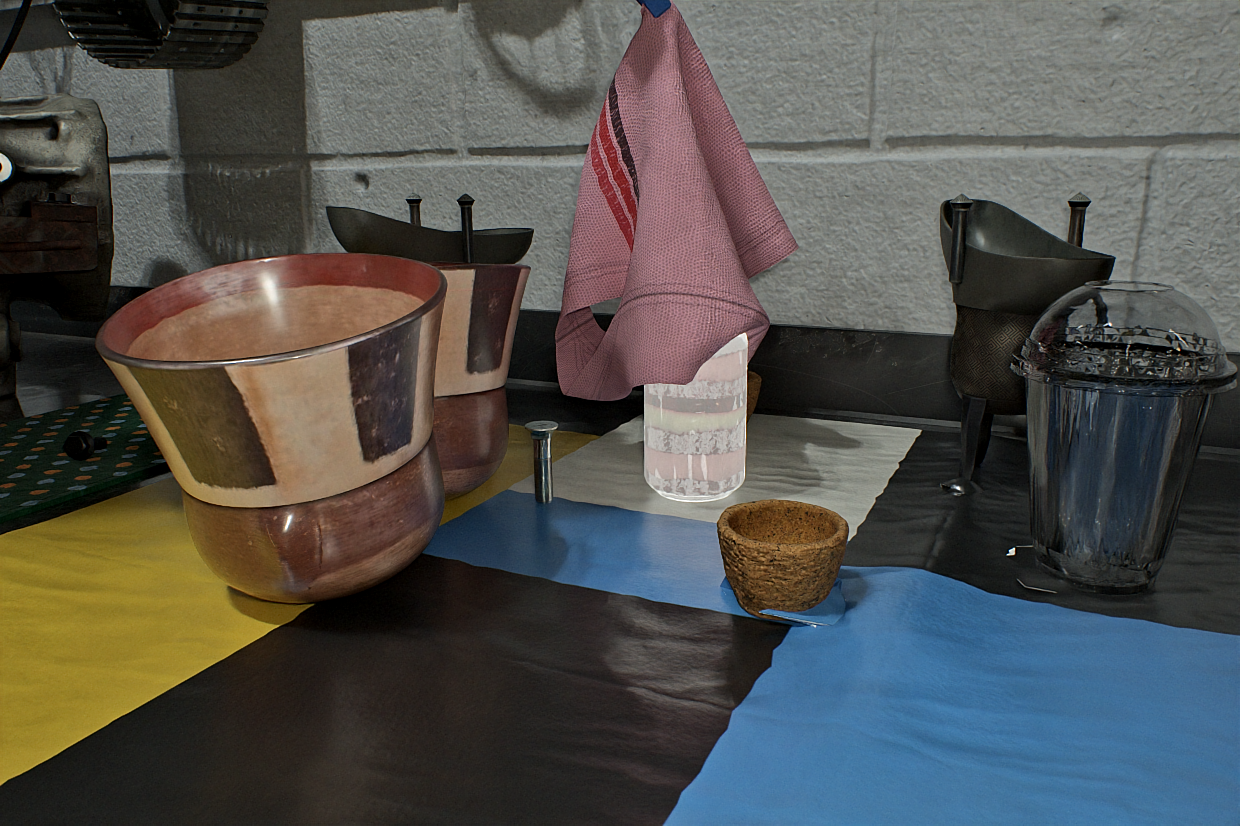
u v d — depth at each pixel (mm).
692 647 428
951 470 663
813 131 788
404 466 451
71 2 947
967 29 720
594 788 332
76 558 533
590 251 625
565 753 352
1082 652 418
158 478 677
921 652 411
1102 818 311
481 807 323
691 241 556
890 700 375
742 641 433
